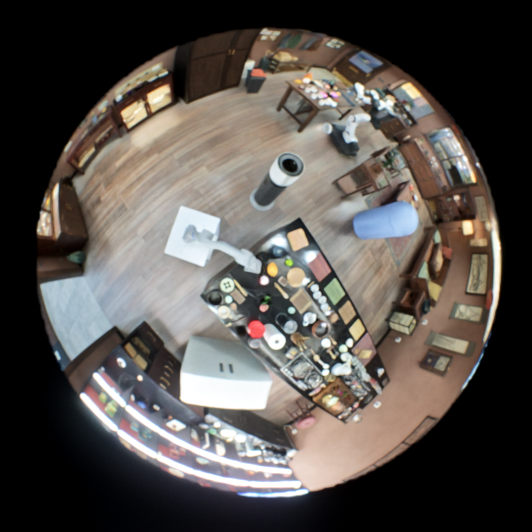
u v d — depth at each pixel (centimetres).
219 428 135.9
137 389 107.7
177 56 72.9
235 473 82.2
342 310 162.1
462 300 176.0
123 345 130.8
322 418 216.4
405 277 281.7
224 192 213.3
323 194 250.1
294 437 202.1
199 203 205.6
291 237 141.4
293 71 239.2
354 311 166.7
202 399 123.6
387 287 291.5
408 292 287.0
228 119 210.0
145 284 188.4
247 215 221.6
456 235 288.6
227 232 215.6
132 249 182.8
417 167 291.7
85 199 151.2
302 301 150.2
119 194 173.0
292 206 237.2
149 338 167.6
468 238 234.6
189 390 120.8
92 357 92.3
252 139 220.8
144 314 187.3
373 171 181.2
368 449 100.7
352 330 166.8
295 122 238.4
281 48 149.4
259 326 137.3
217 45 73.0
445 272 259.2
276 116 229.6
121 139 162.3
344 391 164.3
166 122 183.7
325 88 169.3
